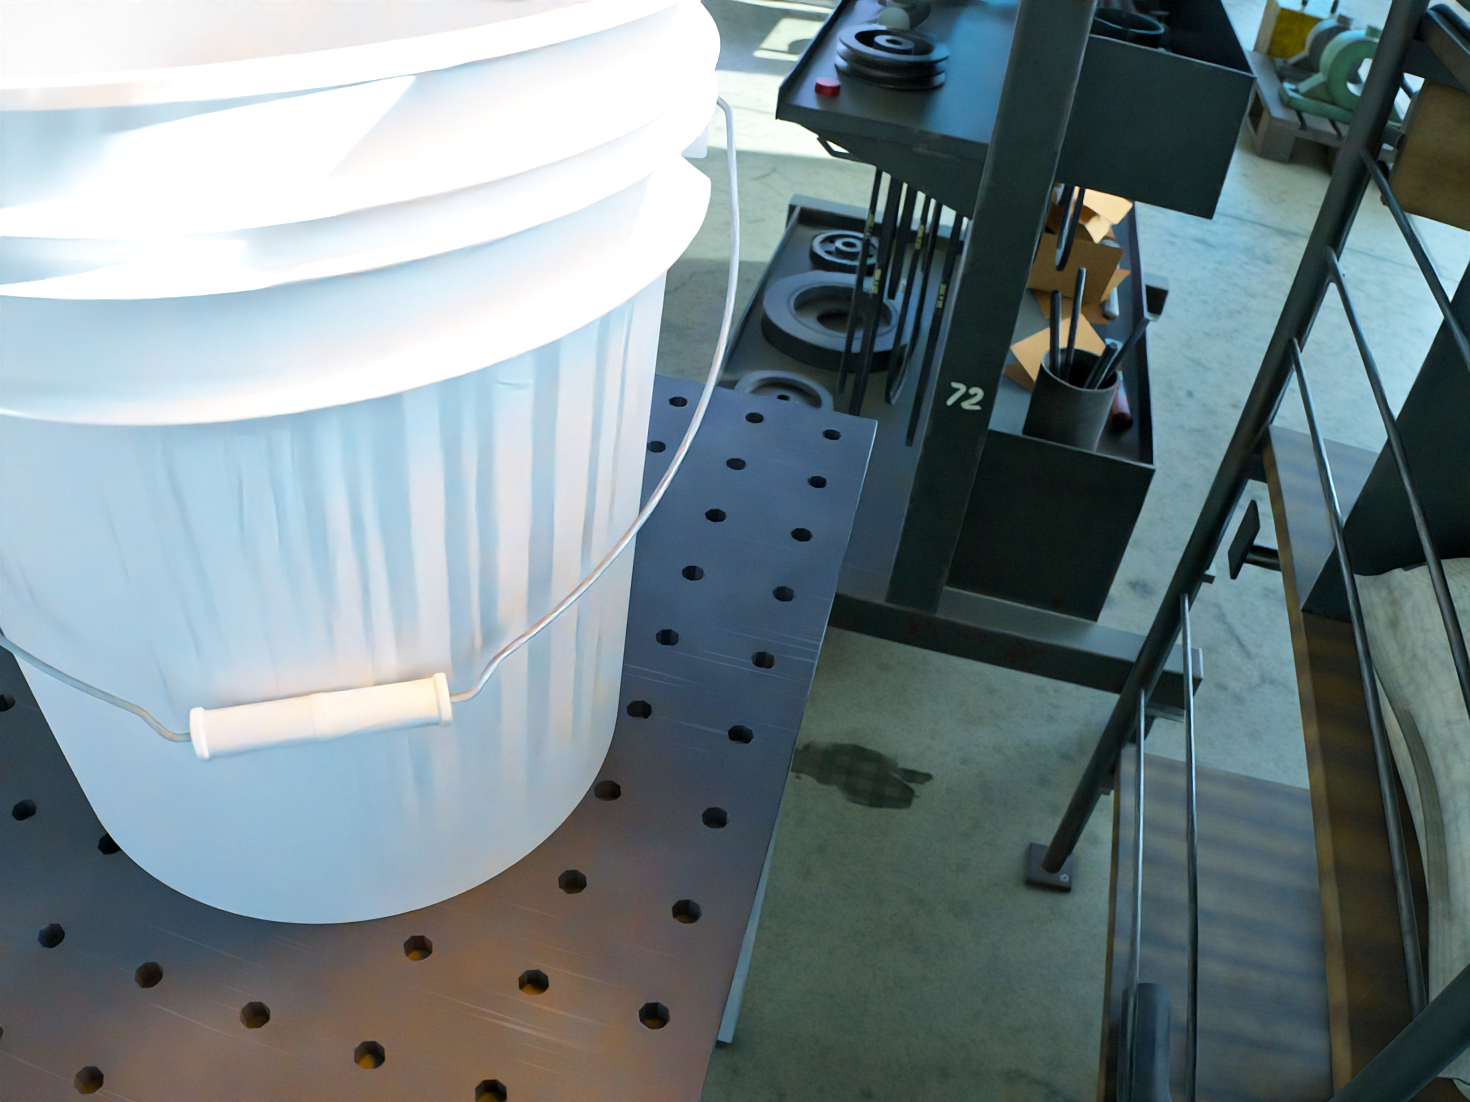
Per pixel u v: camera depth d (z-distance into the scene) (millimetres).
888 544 1725
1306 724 800
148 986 452
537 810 498
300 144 256
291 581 342
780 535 690
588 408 380
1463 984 452
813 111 1246
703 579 656
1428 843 605
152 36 463
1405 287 3026
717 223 2767
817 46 1408
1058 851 1470
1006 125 1147
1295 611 879
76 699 390
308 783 408
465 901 492
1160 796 1316
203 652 356
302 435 310
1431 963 560
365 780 416
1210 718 1747
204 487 312
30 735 523
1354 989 625
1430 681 685
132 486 308
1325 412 2457
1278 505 979
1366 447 2373
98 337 275
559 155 294
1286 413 2431
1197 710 1757
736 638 625
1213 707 1765
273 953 461
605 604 468
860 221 2441
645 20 307
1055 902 1481
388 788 424
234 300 276
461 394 329
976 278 1262
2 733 521
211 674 363
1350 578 738
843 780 1598
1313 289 945
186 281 263
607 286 347
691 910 511
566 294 337
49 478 309
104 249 259
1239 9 5220
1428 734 665
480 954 475
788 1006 1341
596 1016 460
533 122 291
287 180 261
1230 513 1111
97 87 228
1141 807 1145
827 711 1686
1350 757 761
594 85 301
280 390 294
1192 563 1152
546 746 475
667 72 336
